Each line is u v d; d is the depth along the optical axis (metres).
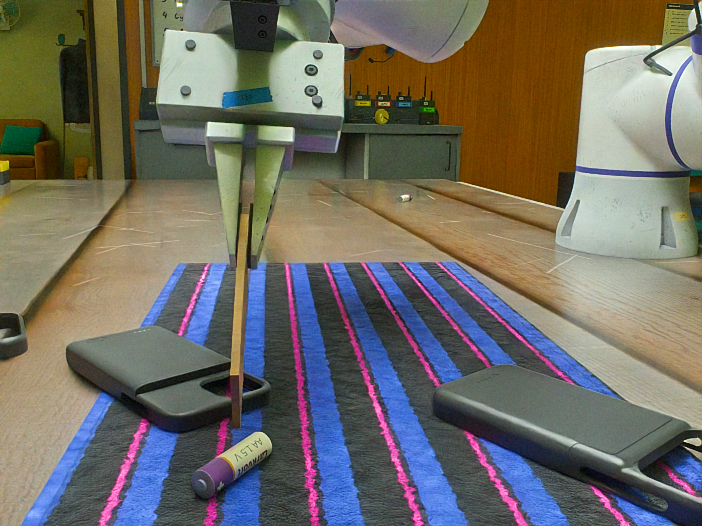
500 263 0.912
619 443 0.364
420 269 0.848
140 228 1.126
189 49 0.416
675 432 0.381
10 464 0.374
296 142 0.428
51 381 0.489
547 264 0.912
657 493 0.330
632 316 0.679
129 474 0.358
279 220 1.239
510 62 3.843
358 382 0.487
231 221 0.390
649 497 0.346
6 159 7.502
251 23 0.398
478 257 0.948
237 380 0.331
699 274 0.871
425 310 0.670
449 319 0.642
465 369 0.516
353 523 0.319
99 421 0.418
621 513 0.332
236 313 0.344
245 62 0.418
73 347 0.500
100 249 0.951
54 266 0.844
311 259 0.914
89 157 8.415
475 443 0.400
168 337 0.522
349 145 3.619
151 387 0.436
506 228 1.200
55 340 0.575
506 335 0.598
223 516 0.323
